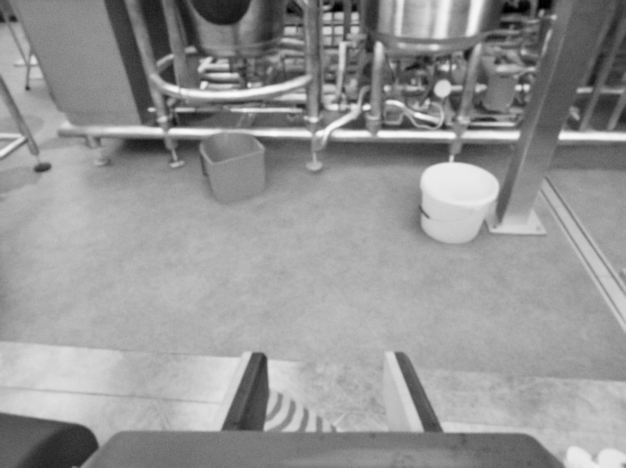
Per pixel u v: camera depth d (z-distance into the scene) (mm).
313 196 2232
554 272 1724
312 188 2296
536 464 79
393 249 1870
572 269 1735
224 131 2306
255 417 124
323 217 2079
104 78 2254
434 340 1475
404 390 123
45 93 3669
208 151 2274
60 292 1720
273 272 1775
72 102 2363
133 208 2194
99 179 2446
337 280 1726
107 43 2133
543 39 2210
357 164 2493
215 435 88
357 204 2160
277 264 1814
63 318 1608
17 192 2358
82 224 2094
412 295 1647
